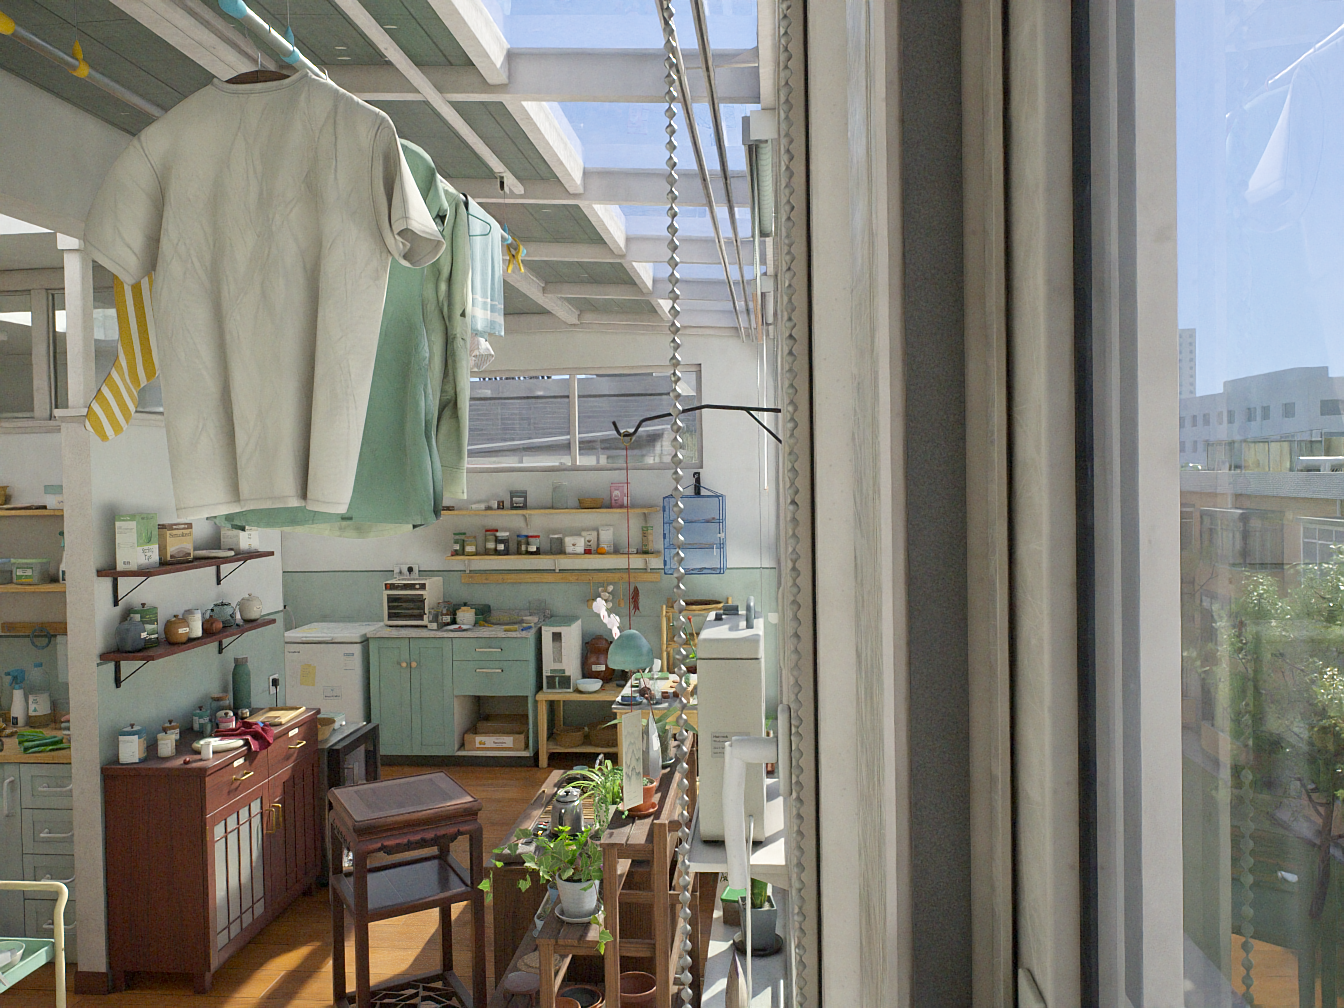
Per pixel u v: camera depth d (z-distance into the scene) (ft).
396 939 13.336
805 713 2.691
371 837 10.125
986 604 1.076
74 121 9.575
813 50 2.475
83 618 11.972
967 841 1.076
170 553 12.692
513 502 22.347
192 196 5.554
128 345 7.092
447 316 6.622
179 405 5.524
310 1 7.404
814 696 2.697
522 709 22.778
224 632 13.592
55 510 13.493
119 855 12.049
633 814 8.723
